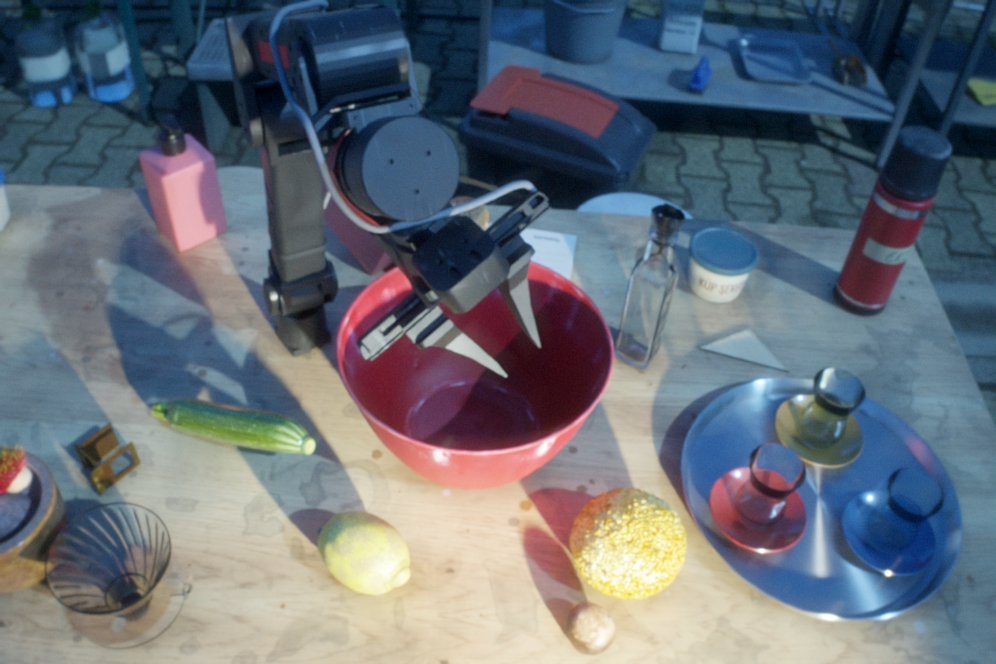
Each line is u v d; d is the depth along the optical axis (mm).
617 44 2925
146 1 3458
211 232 1217
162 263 1184
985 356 2264
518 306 644
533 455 844
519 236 629
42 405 1000
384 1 2617
